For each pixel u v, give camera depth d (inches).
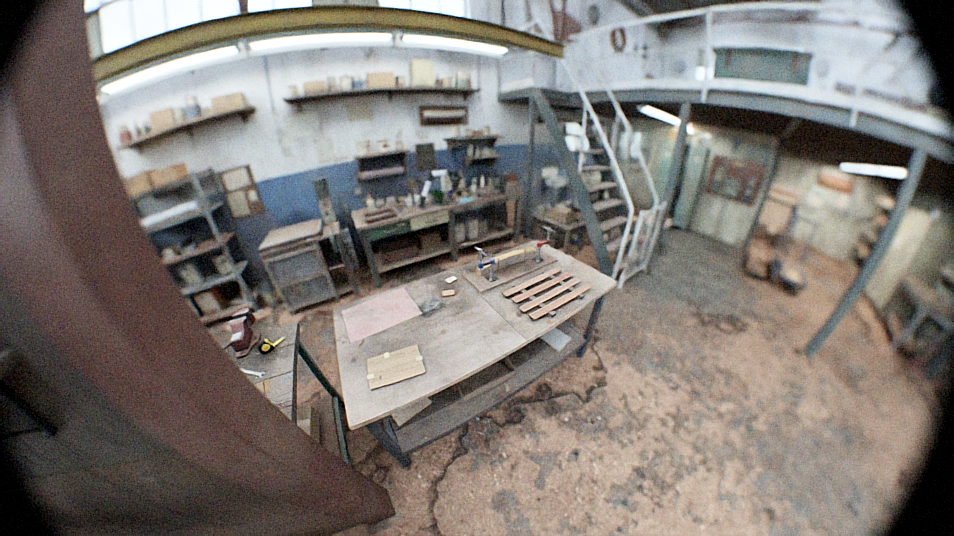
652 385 58.16
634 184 196.59
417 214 106.24
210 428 10.32
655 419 49.07
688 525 25.53
